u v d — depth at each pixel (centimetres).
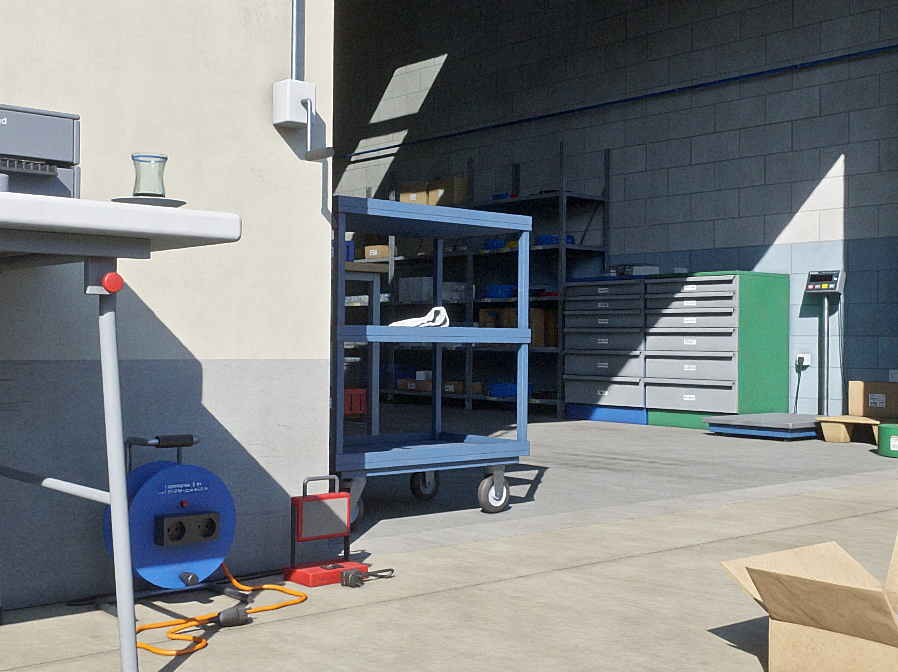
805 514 363.5
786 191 737.8
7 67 226.2
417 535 317.3
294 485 270.7
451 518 348.3
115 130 241.1
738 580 188.5
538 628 215.7
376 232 373.3
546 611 229.4
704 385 714.1
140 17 244.8
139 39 244.7
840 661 173.4
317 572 251.0
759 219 752.9
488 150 953.9
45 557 231.2
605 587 252.4
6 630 210.4
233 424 259.8
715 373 708.0
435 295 394.0
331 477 261.7
